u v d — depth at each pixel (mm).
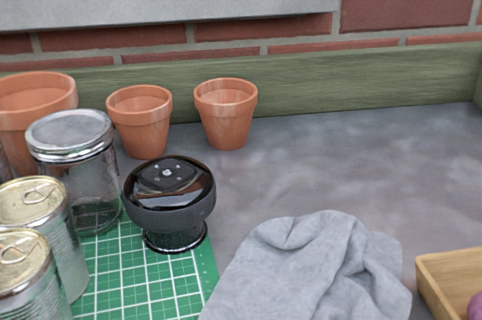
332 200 612
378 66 776
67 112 551
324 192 626
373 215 586
